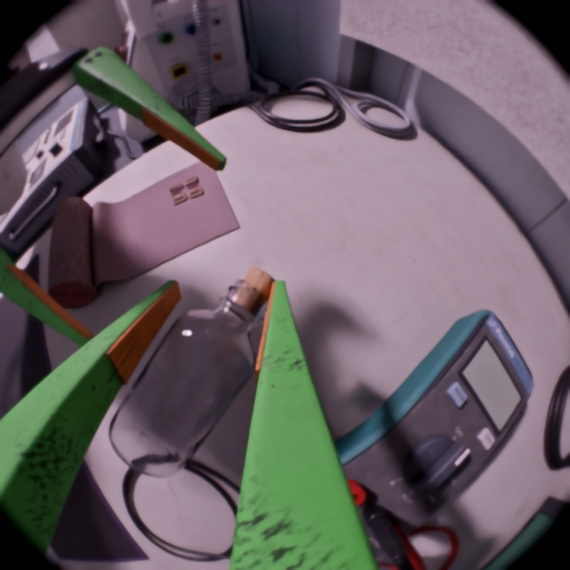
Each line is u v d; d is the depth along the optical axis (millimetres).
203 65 229
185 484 138
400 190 209
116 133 366
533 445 119
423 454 99
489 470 121
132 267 195
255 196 212
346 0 125
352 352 166
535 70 52
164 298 88
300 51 323
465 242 189
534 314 161
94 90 76
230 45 250
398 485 100
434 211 201
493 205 203
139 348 70
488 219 197
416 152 228
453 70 113
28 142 761
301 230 198
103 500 125
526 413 132
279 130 244
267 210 206
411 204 204
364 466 106
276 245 195
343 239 194
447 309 171
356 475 105
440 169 219
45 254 214
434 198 206
